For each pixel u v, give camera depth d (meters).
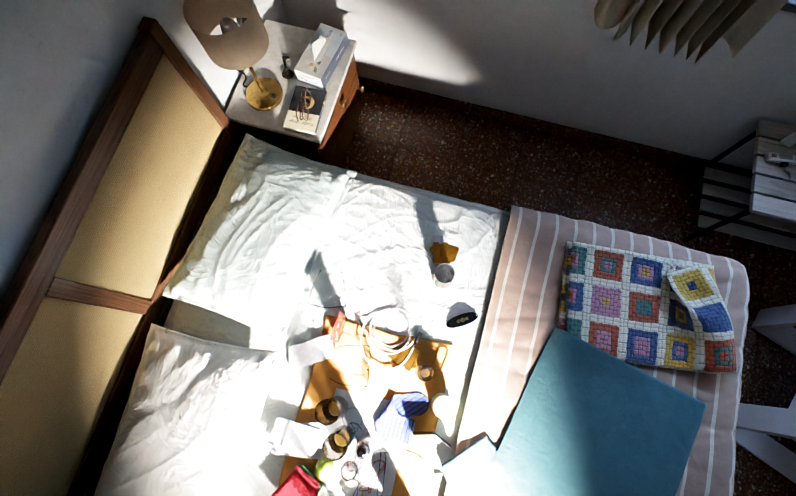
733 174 1.985
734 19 1.171
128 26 1.117
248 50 1.292
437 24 1.723
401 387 1.399
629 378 1.367
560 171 2.145
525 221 1.503
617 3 1.257
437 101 2.191
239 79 1.688
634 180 2.128
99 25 1.035
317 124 1.582
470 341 1.436
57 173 1.030
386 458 1.346
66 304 1.101
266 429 1.375
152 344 1.350
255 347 1.442
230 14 1.378
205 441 1.236
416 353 1.413
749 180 1.976
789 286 1.988
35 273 0.979
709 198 2.100
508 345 1.413
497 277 1.471
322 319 1.461
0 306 0.946
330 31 1.626
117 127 1.096
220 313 1.398
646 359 1.372
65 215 1.015
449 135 2.202
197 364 1.311
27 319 0.990
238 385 1.291
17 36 0.864
